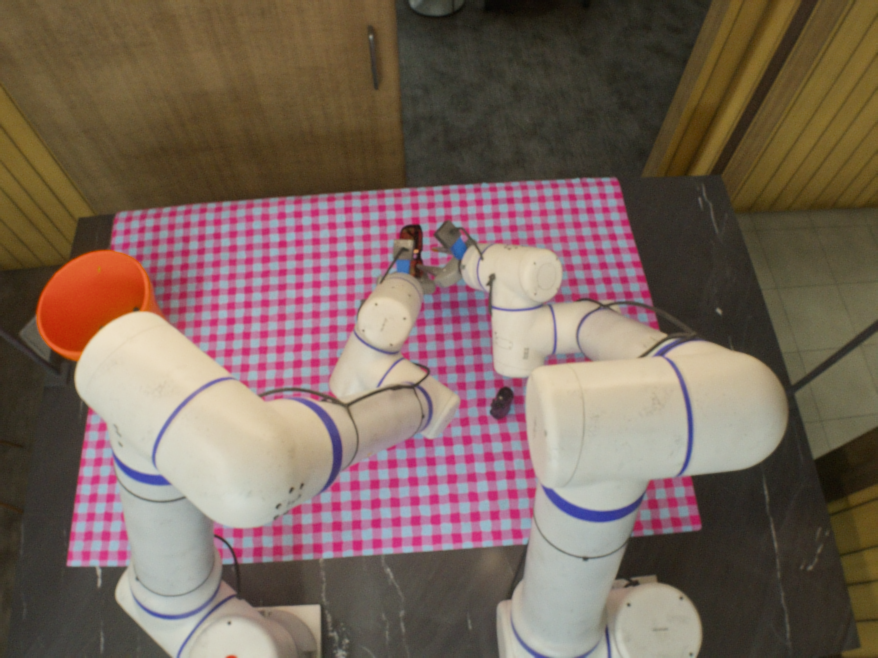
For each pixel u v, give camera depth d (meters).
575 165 2.940
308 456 0.703
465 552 1.383
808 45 1.699
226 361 1.583
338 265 1.701
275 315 1.638
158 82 1.839
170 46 1.728
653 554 1.374
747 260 1.704
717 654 1.278
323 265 1.702
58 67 1.735
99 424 1.512
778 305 2.613
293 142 2.138
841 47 1.951
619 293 1.658
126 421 0.672
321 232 1.745
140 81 1.827
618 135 3.023
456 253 1.314
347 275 1.688
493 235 1.739
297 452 0.679
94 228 1.771
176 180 2.248
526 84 3.174
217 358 1.587
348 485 1.447
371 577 1.361
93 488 1.443
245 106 1.968
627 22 3.396
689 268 1.693
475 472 1.458
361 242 1.732
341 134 2.125
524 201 1.779
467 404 1.529
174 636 1.052
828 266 2.697
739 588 1.337
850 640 1.277
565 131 3.033
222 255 1.720
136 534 0.861
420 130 3.040
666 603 1.053
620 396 0.646
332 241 1.734
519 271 1.158
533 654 0.991
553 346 1.231
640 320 1.623
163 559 0.895
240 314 1.640
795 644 1.280
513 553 1.381
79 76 1.777
